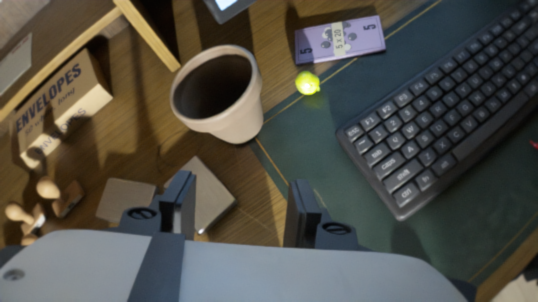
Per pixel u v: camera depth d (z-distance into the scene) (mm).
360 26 559
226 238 480
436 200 416
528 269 536
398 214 411
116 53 737
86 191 594
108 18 529
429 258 389
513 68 434
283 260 81
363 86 517
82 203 586
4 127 761
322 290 68
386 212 430
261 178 504
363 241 423
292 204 147
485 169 410
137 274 63
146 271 65
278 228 464
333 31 571
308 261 82
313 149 498
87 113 665
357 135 460
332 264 81
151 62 684
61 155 656
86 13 550
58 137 661
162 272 66
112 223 548
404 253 401
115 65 719
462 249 379
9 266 62
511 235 363
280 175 496
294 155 503
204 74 520
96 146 633
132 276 66
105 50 756
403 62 514
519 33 445
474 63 450
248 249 87
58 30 561
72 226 571
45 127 639
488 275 354
